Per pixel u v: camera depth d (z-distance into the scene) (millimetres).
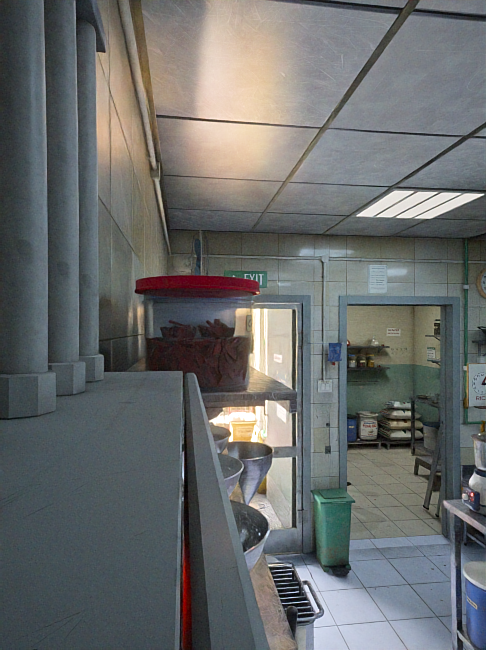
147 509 107
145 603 71
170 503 111
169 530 96
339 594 2968
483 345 3724
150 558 85
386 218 3001
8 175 216
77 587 76
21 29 219
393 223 3138
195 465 147
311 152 1875
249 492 2143
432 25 1109
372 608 2829
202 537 97
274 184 2287
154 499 113
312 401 3503
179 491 119
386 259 3570
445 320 3764
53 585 77
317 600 1677
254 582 714
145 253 1330
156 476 131
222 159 1947
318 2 1033
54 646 62
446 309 3754
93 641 63
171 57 1228
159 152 1868
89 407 244
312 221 3073
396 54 1218
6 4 216
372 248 3576
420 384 6814
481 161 1989
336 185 2302
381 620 2718
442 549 3579
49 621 67
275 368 4189
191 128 1652
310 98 1436
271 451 2250
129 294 932
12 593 75
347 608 2825
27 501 113
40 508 109
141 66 1242
